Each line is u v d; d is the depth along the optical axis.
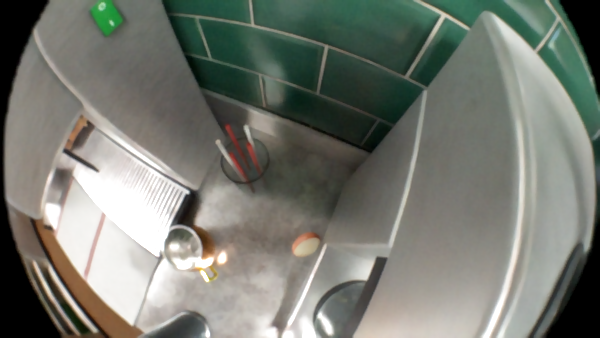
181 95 0.287
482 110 0.079
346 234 0.257
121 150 0.445
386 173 0.205
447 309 0.053
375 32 0.202
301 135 0.455
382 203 0.180
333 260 0.375
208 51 0.339
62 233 0.365
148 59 0.197
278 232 0.443
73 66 0.103
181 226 0.336
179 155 0.342
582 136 0.061
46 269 0.748
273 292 0.400
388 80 0.255
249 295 0.394
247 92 0.414
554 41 0.076
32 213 0.078
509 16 0.102
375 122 0.346
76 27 0.084
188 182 0.404
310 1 0.196
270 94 0.392
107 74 0.150
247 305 0.386
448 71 0.131
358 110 0.339
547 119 0.054
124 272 0.372
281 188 0.475
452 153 0.098
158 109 0.252
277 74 0.332
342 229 0.293
